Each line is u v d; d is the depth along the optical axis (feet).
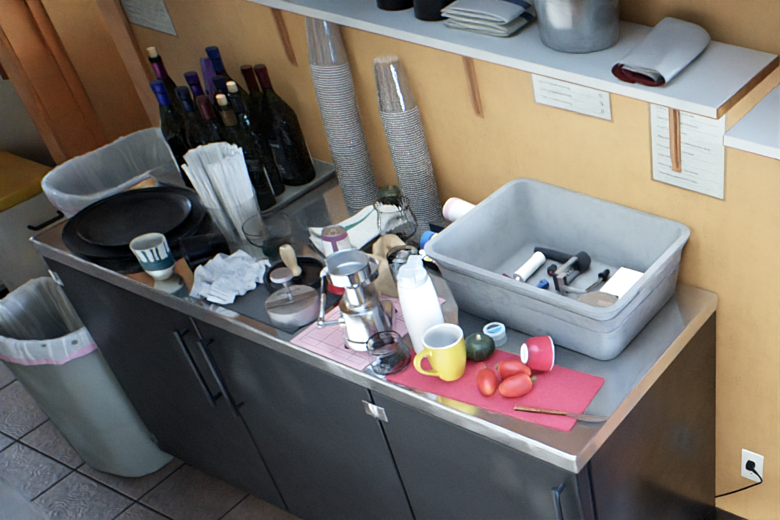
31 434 10.494
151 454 9.958
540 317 6.869
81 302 8.290
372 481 7.860
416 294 6.497
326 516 8.818
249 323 7.160
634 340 7.111
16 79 10.407
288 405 7.679
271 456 8.515
